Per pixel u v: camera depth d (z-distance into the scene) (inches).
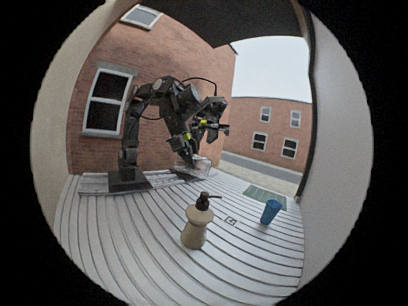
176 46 75.97
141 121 76.79
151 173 23.09
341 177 3.84
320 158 12.08
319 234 3.36
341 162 4.49
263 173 177.26
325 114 10.41
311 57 8.79
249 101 368.10
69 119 11.51
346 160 3.38
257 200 19.50
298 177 174.33
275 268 3.63
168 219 11.96
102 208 8.13
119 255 3.93
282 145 285.06
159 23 50.66
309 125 216.06
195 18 25.02
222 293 2.20
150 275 3.23
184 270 4.92
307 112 217.78
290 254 4.66
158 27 52.90
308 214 9.36
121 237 5.97
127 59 50.79
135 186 15.04
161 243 7.44
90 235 3.47
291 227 9.70
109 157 61.41
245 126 380.29
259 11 12.12
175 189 19.78
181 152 10.29
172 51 75.57
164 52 70.62
